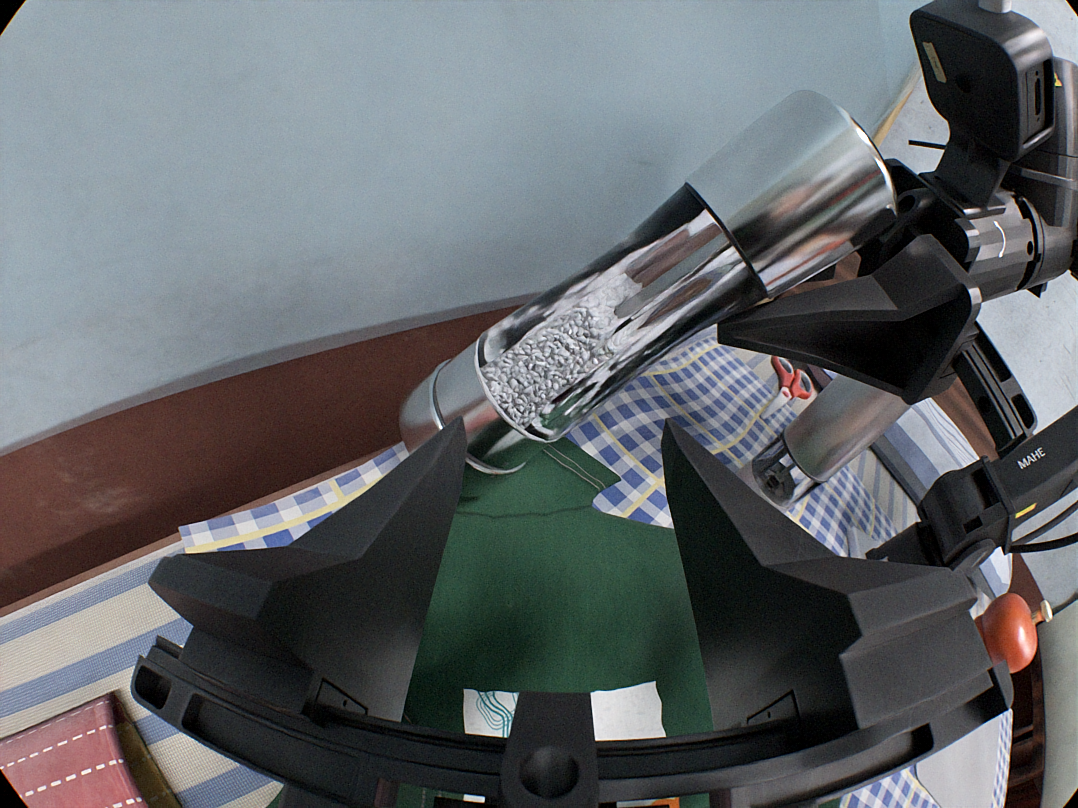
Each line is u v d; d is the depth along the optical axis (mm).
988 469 202
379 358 267
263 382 207
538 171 234
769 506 74
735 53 238
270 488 276
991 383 79
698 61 227
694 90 252
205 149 102
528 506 231
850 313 103
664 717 145
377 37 114
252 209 136
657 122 260
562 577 207
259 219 142
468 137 184
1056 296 385
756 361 510
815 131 77
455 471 106
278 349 200
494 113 181
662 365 400
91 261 91
